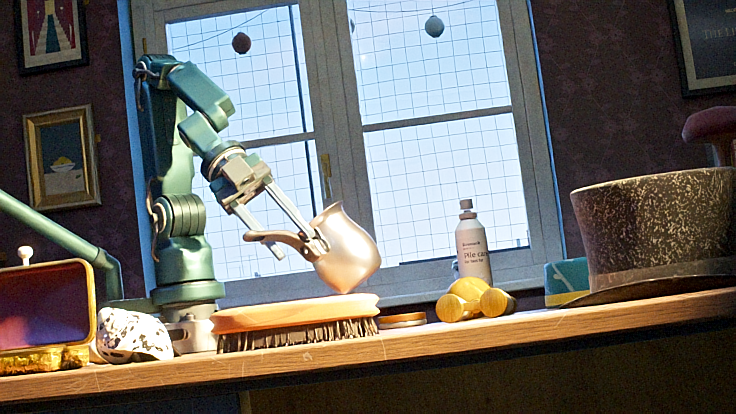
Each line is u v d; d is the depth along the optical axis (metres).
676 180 1.446
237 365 1.312
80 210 3.614
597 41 3.499
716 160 3.312
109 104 3.632
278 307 1.354
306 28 3.746
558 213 3.583
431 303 3.486
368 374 1.311
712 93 3.428
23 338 1.531
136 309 1.827
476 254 1.889
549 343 1.295
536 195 3.644
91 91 3.641
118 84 3.634
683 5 3.470
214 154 1.710
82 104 3.610
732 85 3.422
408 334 1.297
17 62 3.674
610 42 3.494
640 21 3.490
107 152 3.620
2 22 3.691
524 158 3.657
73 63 3.628
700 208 1.449
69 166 3.618
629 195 1.463
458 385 1.624
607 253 1.492
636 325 1.272
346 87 3.729
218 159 1.710
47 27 3.662
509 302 1.615
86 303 1.517
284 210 1.688
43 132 3.635
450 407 1.622
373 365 1.301
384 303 3.466
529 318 1.286
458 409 1.621
